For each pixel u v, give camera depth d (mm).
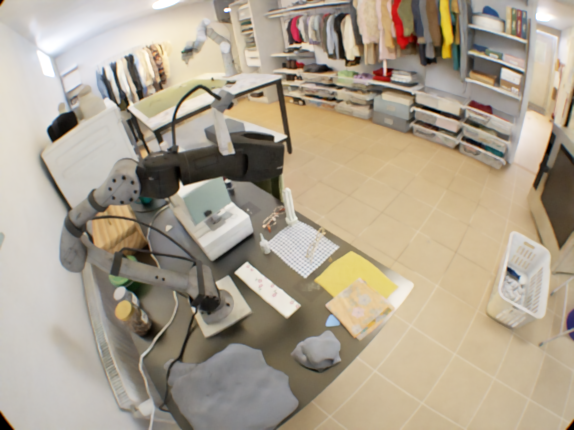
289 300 694
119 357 659
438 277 1391
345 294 674
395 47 2228
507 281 1109
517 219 1561
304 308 670
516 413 571
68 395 327
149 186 396
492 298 1068
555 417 416
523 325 879
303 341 596
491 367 852
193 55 2074
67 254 358
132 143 1434
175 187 421
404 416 826
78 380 419
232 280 773
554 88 2664
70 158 1098
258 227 938
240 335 627
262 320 657
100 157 1251
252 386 486
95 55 2609
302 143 2929
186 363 550
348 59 2630
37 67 1193
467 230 1612
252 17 3211
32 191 753
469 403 753
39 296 489
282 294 711
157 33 3168
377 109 2957
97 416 368
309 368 537
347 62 2816
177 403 436
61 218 1041
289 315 656
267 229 924
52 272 668
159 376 532
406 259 1546
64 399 301
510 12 1030
